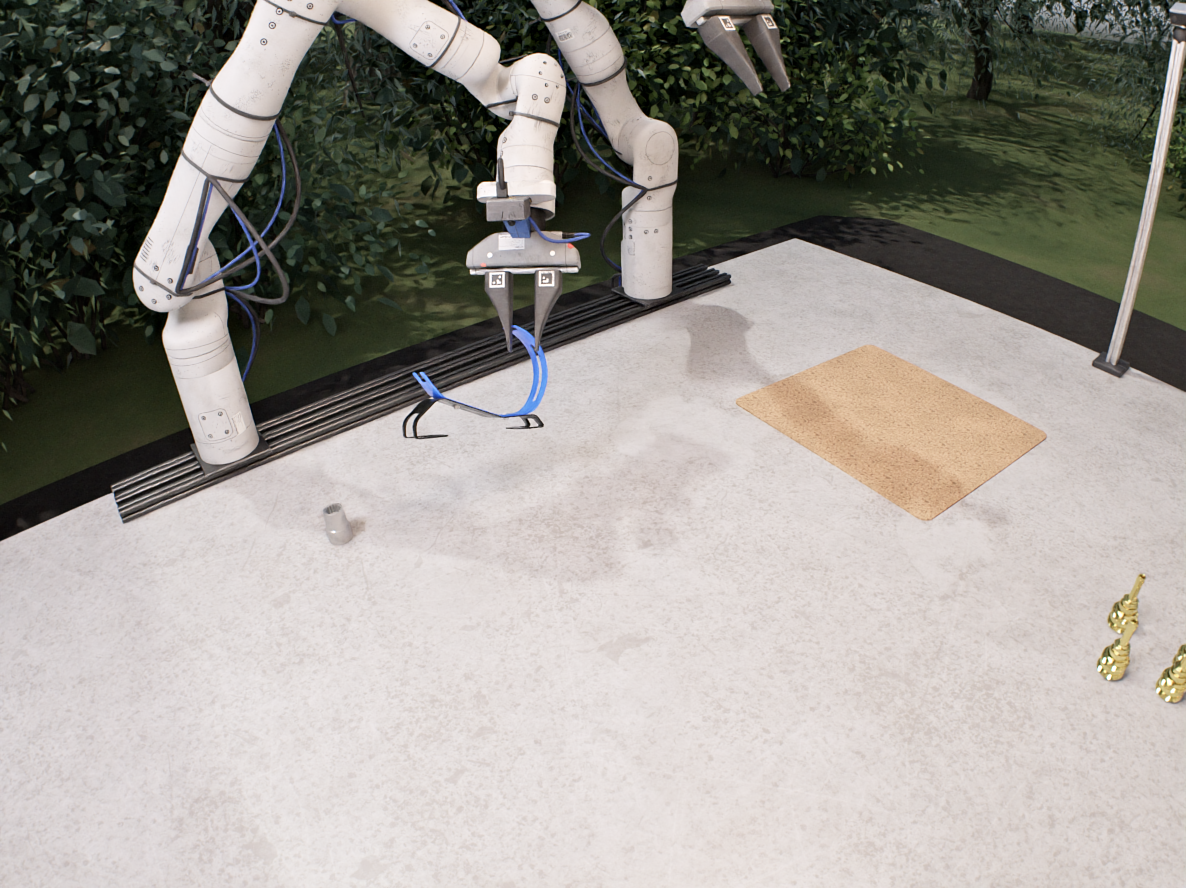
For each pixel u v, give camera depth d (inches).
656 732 28.15
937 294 60.69
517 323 135.65
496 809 25.56
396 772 26.83
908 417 45.27
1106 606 31.53
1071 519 36.79
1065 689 28.02
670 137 52.25
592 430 45.47
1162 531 35.36
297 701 29.53
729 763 26.83
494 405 48.20
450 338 131.84
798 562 35.54
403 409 48.23
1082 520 36.65
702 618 32.94
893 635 31.43
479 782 26.50
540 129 36.43
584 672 30.72
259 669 30.90
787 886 22.60
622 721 28.64
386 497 40.77
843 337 54.44
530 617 33.35
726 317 57.61
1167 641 29.28
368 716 28.98
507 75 36.52
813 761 26.63
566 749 27.66
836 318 57.08
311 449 44.83
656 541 37.22
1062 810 23.50
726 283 62.51
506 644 32.09
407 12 32.36
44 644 31.49
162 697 29.37
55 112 102.05
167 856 23.22
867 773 25.98
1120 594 32.04
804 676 29.98
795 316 57.50
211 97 30.89
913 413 45.62
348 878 23.14
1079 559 34.28
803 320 56.89
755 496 39.78
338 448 44.82
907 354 52.12
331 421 45.92
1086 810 23.31
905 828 23.92
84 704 28.73
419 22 32.54
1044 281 148.18
